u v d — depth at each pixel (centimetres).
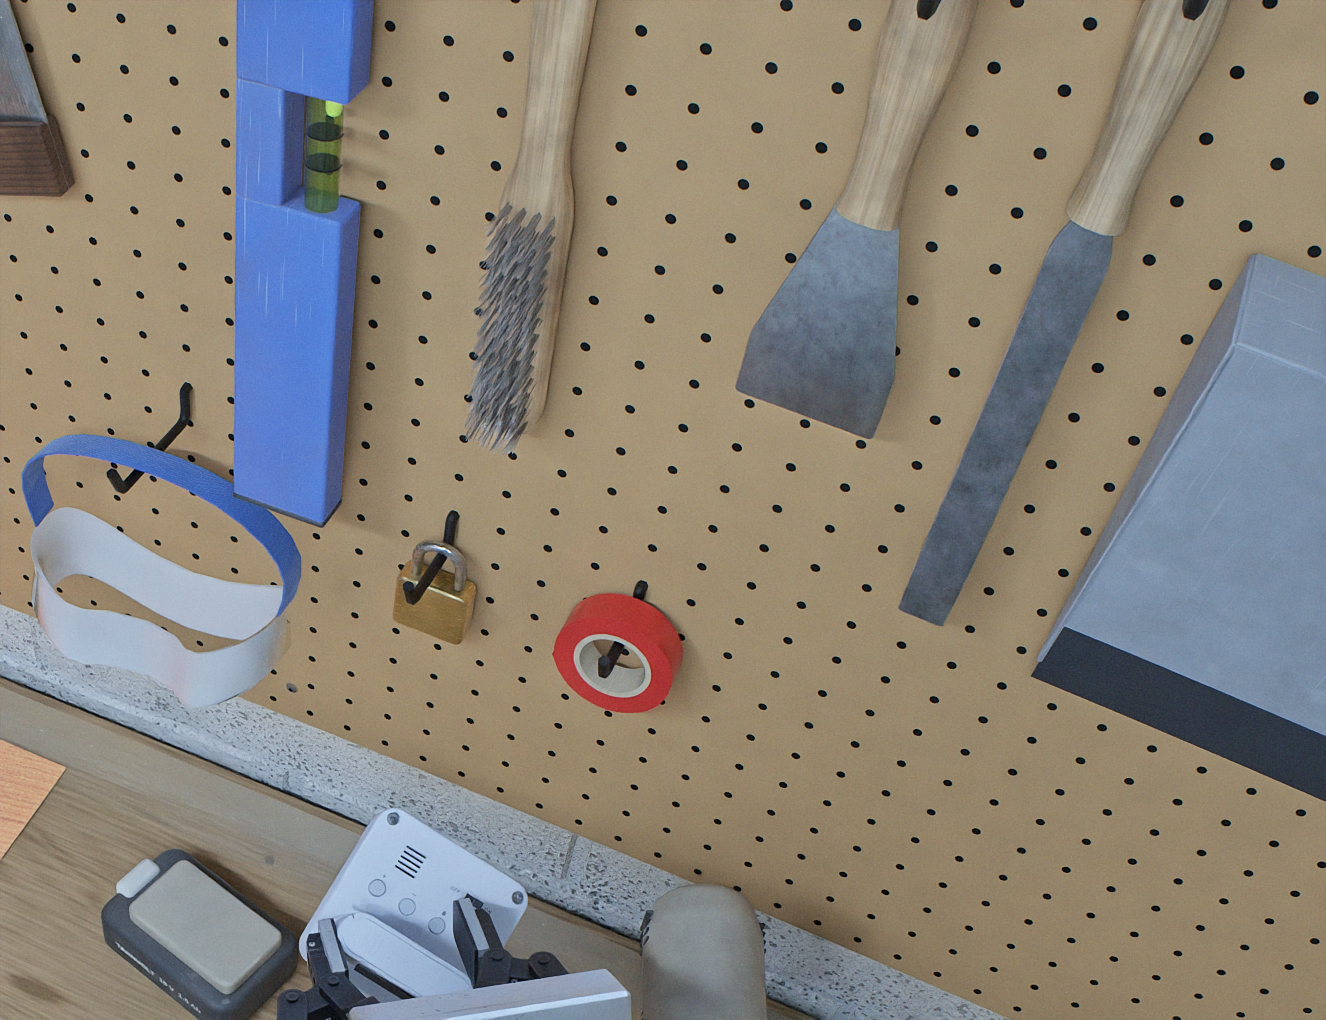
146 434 86.3
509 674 87.5
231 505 79.9
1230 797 68.1
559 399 70.9
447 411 74.8
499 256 63.5
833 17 50.9
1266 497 51.6
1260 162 47.0
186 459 86.4
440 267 68.2
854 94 52.8
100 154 71.9
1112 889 76.5
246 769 112.0
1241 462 50.9
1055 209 52.2
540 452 74.0
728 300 62.4
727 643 77.6
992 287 55.9
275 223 65.3
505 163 62.4
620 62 56.3
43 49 68.4
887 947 89.2
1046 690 69.3
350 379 76.1
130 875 102.0
